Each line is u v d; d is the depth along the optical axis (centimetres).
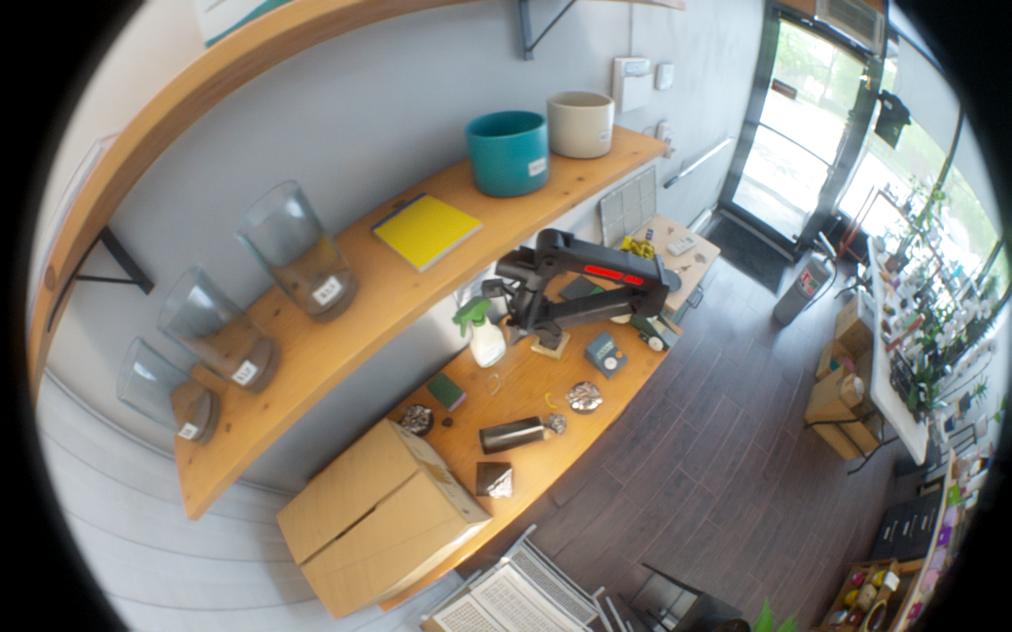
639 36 53.8
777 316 180.3
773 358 164.9
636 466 143.9
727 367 167.0
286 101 23.9
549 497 140.6
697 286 116.0
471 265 34.1
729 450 139.3
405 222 38.9
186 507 17.8
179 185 18.2
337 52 23.9
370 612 52.1
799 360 160.2
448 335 81.1
